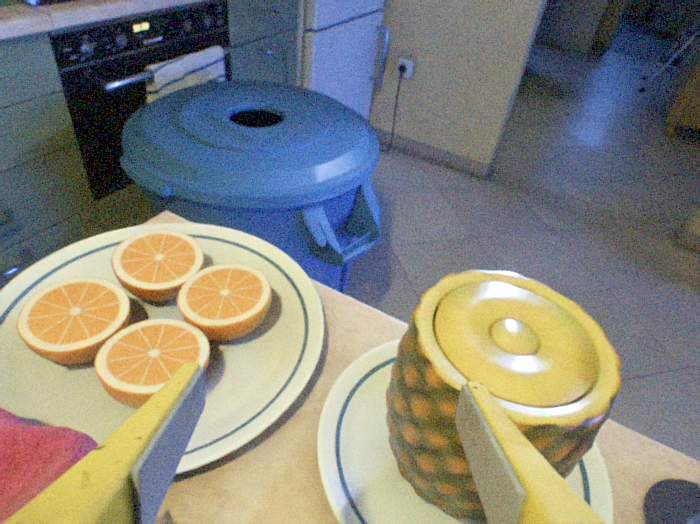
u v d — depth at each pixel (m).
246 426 0.327
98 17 1.142
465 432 0.096
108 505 0.061
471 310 0.273
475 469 0.089
